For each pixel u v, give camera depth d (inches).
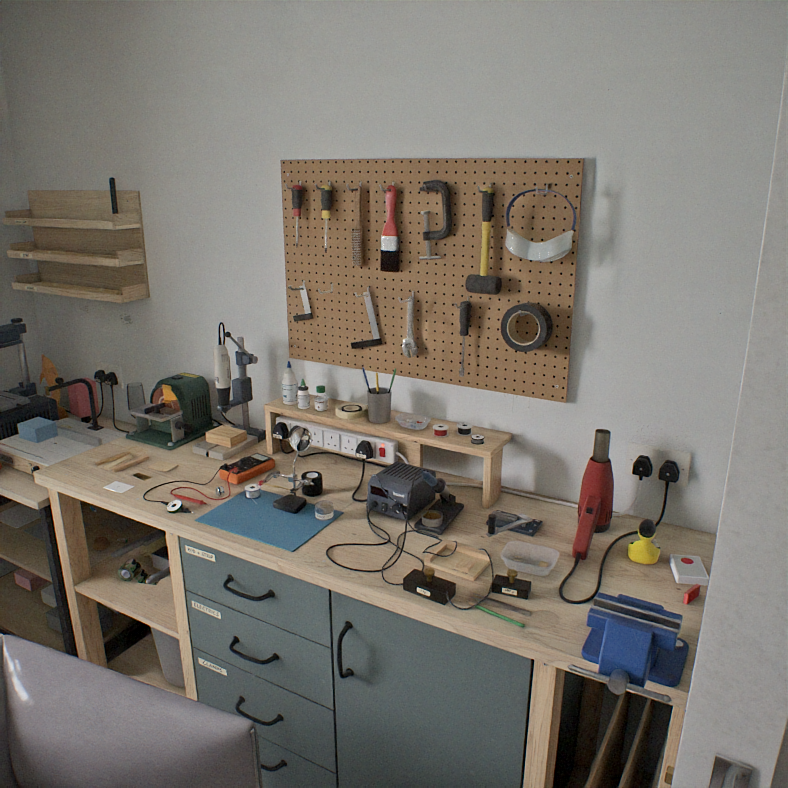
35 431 89.13
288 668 66.21
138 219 91.05
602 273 63.67
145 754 51.65
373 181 72.02
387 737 61.90
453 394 74.96
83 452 83.38
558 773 68.93
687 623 51.79
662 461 65.06
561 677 52.93
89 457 81.94
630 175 60.19
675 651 47.94
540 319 64.54
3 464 89.48
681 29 55.16
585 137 61.22
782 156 24.15
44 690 55.73
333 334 79.79
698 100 55.96
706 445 62.99
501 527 63.86
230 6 76.08
